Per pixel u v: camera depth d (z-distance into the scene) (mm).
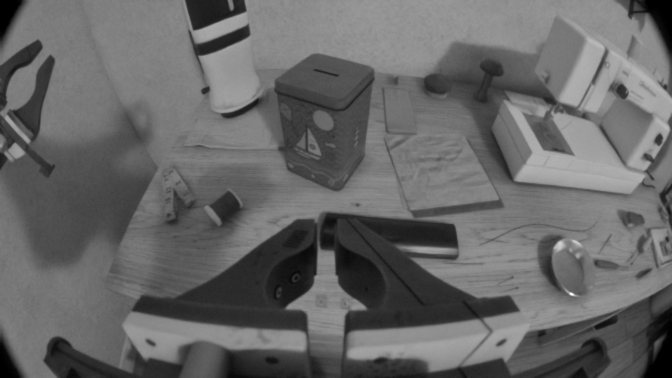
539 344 870
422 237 359
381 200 418
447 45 599
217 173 451
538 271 337
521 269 341
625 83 257
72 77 543
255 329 51
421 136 508
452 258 352
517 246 365
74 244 615
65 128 557
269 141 496
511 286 327
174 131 896
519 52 572
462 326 51
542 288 320
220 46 421
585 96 303
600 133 434
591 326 626
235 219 395
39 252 467
